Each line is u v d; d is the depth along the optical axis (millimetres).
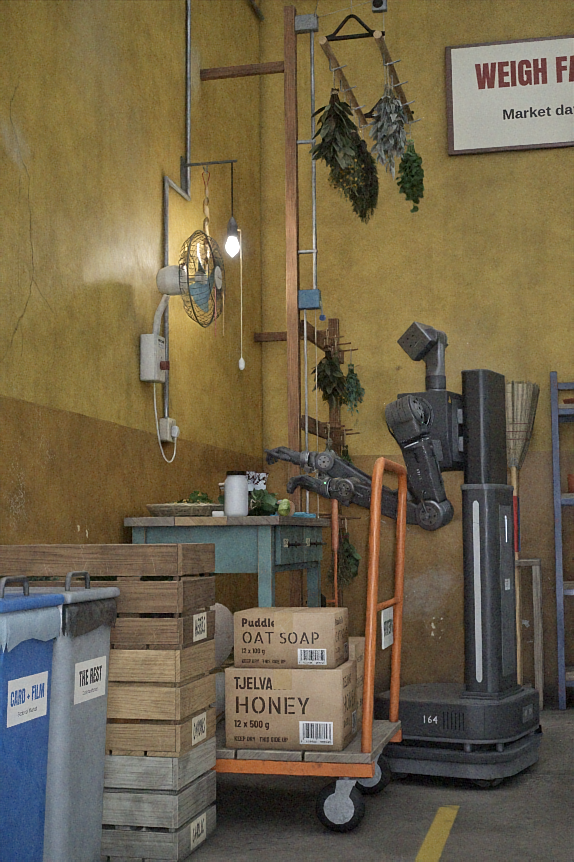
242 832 2899
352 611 5474
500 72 5500
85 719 2488
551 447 5331
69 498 3410
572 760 3761
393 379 5521
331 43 5727
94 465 3601
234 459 5141
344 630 3079
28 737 2221
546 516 5311
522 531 5329
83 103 3592
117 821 2642
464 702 3377
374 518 2904
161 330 4247
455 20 5596
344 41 5713
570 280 5373
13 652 2160
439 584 5394
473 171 5516
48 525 3265
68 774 2404
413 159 4336
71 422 3441
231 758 2919
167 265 4277
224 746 2973
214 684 2920
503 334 5422
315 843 2786
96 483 3612
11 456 3057
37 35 3277
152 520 3763
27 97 3205
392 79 4029
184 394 4485
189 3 4627
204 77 4792
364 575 5476
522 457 5097
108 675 2678
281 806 3178
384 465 2956
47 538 3255
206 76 4790
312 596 4372
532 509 5327
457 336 5469
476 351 5444
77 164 3535
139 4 4108
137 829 2887
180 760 2643
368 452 5519
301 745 2907
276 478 5609
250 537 3717
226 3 5228
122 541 3809
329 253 5641
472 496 3499
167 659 2653
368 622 2888
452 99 5542
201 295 4003
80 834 2461
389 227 5585
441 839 2802
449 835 2843
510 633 3548
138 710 2657
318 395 5596
